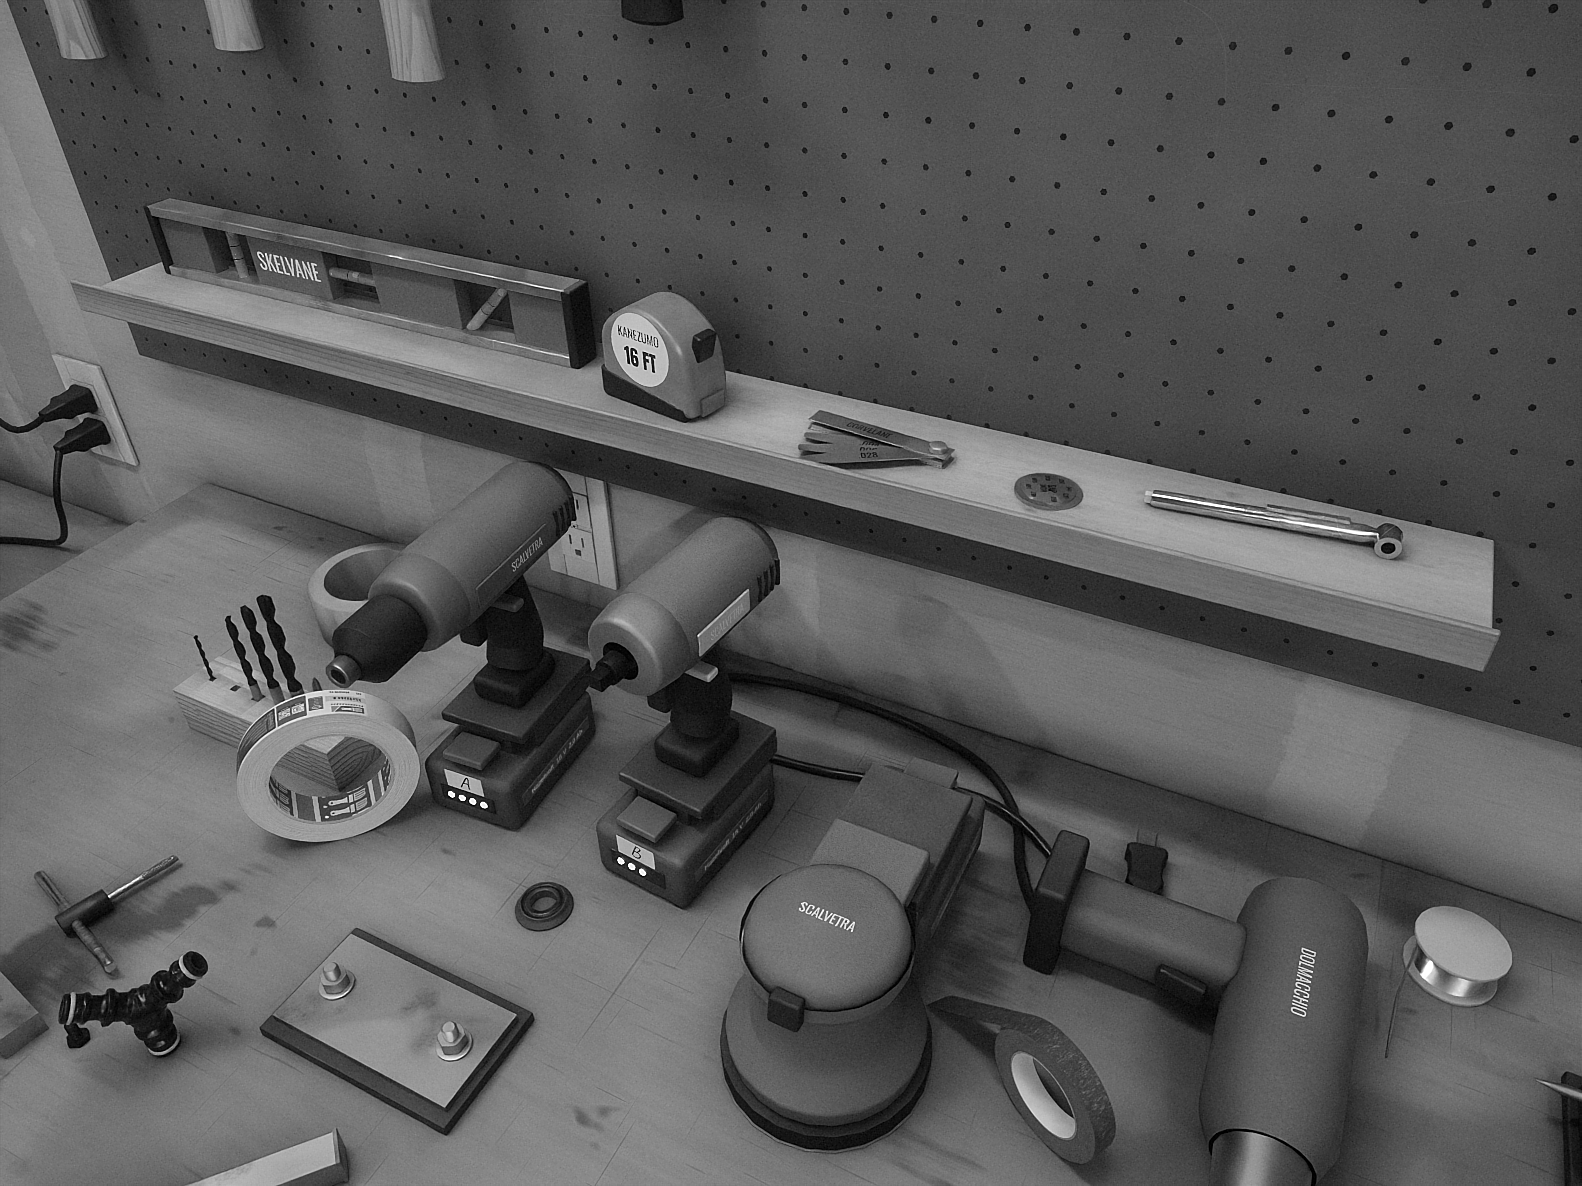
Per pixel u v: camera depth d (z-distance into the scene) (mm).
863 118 653
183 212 892
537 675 819
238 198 918
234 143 887
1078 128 604
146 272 943
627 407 750
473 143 785
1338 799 784
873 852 653
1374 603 558
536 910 749
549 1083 661
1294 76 547
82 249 1083
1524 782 716
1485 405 588
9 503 1354
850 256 704
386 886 775
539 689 830
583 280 806
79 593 1043
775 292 741
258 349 838
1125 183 608
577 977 718
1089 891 698
